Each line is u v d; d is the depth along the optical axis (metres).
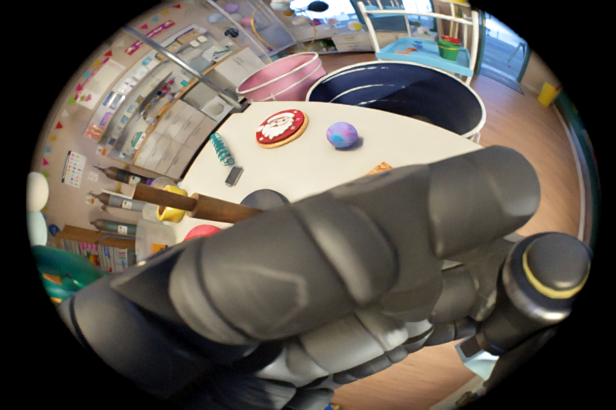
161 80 0.873
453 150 0.129
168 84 1.083
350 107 0.197
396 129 0.162
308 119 0.214
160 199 0.079
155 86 0.876
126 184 1.439
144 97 0.930
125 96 0.603
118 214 1.440
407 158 0.150
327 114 0.208
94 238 0.897
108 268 1.238
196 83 1.421
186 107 1.311
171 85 1.135
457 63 0.281
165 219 0.261
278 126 0.216
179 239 0.282
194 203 0.106
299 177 0.194
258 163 0.230
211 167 0.289
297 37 1.393
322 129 0.203
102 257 1.131
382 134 0.167
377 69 0.428
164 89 1.054
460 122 0.378
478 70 0.540
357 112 0.190
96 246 0.954
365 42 1.105
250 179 0.227
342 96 0.580
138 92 0.785
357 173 0.167
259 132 0.237
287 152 0.213
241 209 0.150
